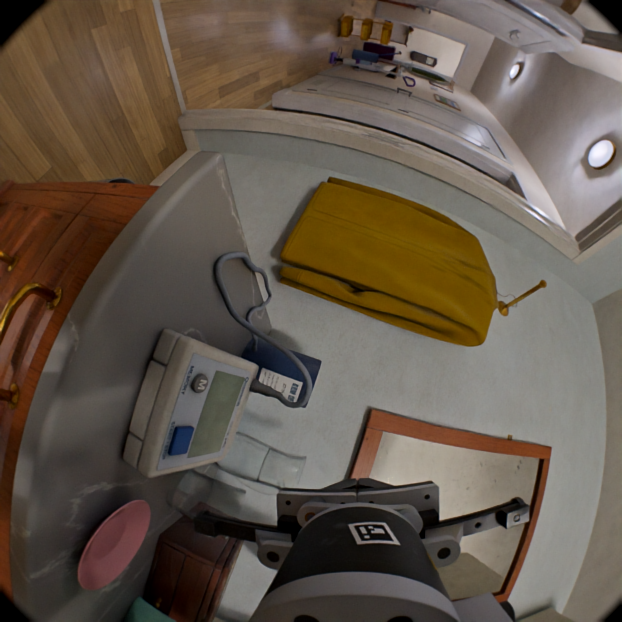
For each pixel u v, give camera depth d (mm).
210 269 207
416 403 534
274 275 640
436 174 694
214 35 550
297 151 813
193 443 166
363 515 62
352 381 547
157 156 739
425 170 699
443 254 624
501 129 1777
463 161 1370
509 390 558
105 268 102
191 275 180
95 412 101
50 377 75
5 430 74
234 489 426
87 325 90
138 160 656
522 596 255
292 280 581
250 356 389
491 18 515
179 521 246
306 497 96
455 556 52
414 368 569
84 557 61
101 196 171
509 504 68
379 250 604
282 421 499
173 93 610
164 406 139
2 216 166
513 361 596
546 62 809
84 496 85
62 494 67
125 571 113
